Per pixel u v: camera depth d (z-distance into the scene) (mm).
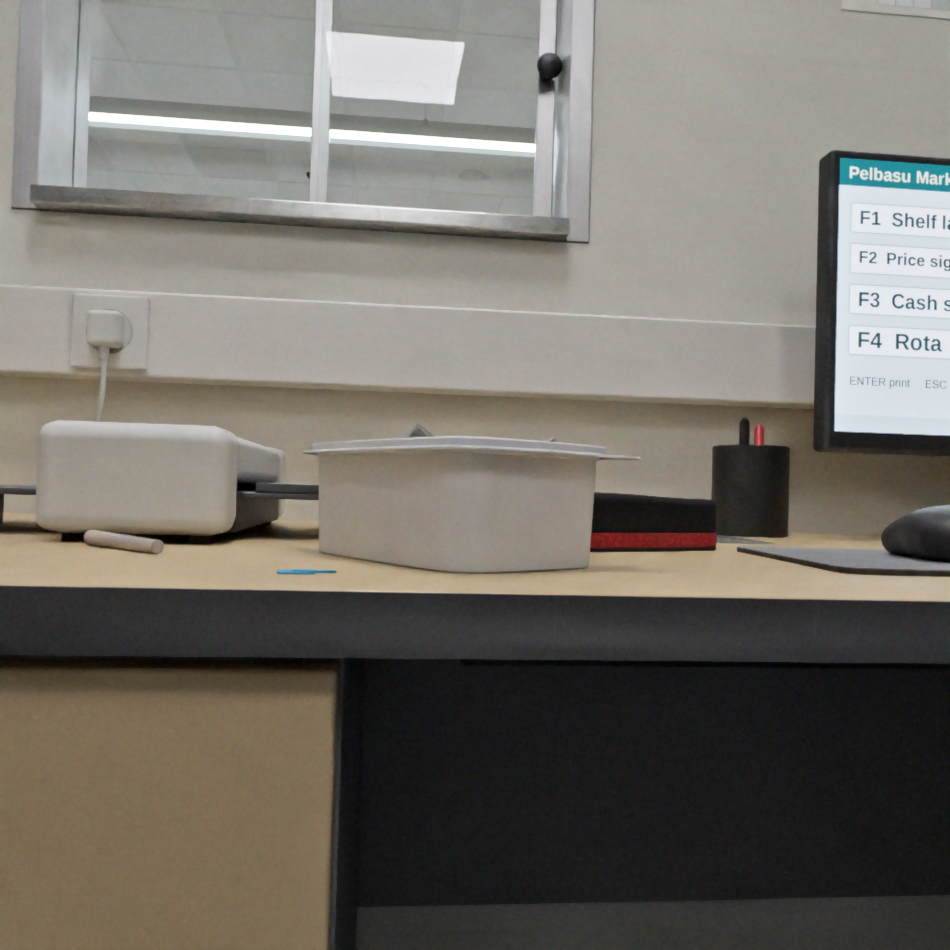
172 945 348
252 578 373
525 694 994
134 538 494
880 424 905
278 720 354
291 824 354
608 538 611
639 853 1004
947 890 1043
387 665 978
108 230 1016
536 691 995
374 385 998
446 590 350
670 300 1085
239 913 351
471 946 1044
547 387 1019
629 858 1003
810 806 1027
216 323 981
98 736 347
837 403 901
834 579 450
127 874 347
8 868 342
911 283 912
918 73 1126
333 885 374
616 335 1029
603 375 1026
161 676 350
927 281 914
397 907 1035
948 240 917
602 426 1073
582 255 1075
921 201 915
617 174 1081
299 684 355
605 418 1074
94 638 331
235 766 352
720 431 1089
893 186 912
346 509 497
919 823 1041
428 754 981
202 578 367
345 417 1040
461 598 346
